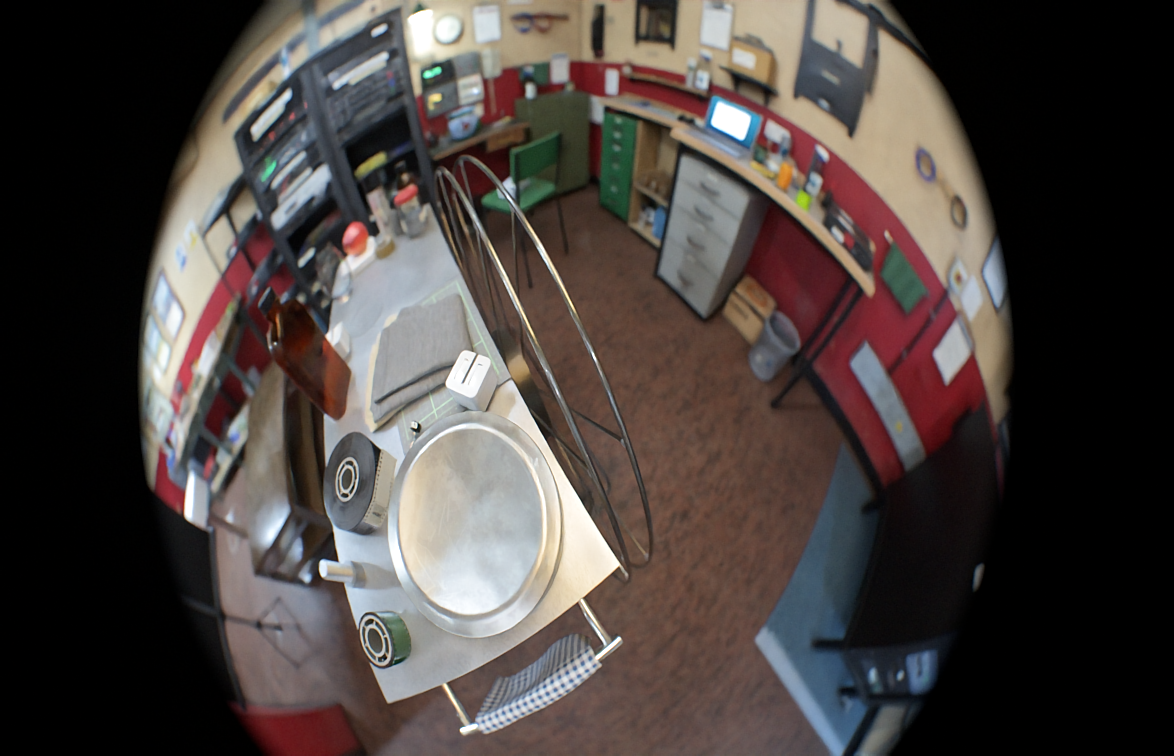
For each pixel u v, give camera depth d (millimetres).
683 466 1151
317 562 777
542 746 548
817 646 545
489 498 222
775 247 1255
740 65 715
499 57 1319
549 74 1647
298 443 973
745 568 893
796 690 487
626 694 680
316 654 502
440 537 201
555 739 571
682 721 577
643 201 1960
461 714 176
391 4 487
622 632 820
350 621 696
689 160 1087
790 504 1002
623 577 933
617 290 1702
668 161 1649
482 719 175
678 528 1017
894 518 499
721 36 723
